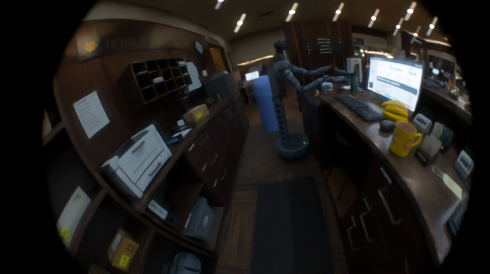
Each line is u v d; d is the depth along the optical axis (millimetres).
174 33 1095
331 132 1090
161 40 900
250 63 4218
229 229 1101
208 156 1106
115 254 190
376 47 2690
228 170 1451
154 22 698
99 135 406
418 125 275
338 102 722
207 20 1735
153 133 589
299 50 2087
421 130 259
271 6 1744
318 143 1249
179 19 1134
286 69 966
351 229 545
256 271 712
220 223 1070
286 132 1571
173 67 915
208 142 1143
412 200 152
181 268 582
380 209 309
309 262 674
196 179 971
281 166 1656
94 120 358
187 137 924
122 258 210
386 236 234
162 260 625
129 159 414
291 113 2974
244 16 2072
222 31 2683
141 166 481
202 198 1059
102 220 303
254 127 2852
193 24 1528
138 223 461
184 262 627
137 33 546
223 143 1446
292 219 1037
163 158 645
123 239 271
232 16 1919
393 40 2025
